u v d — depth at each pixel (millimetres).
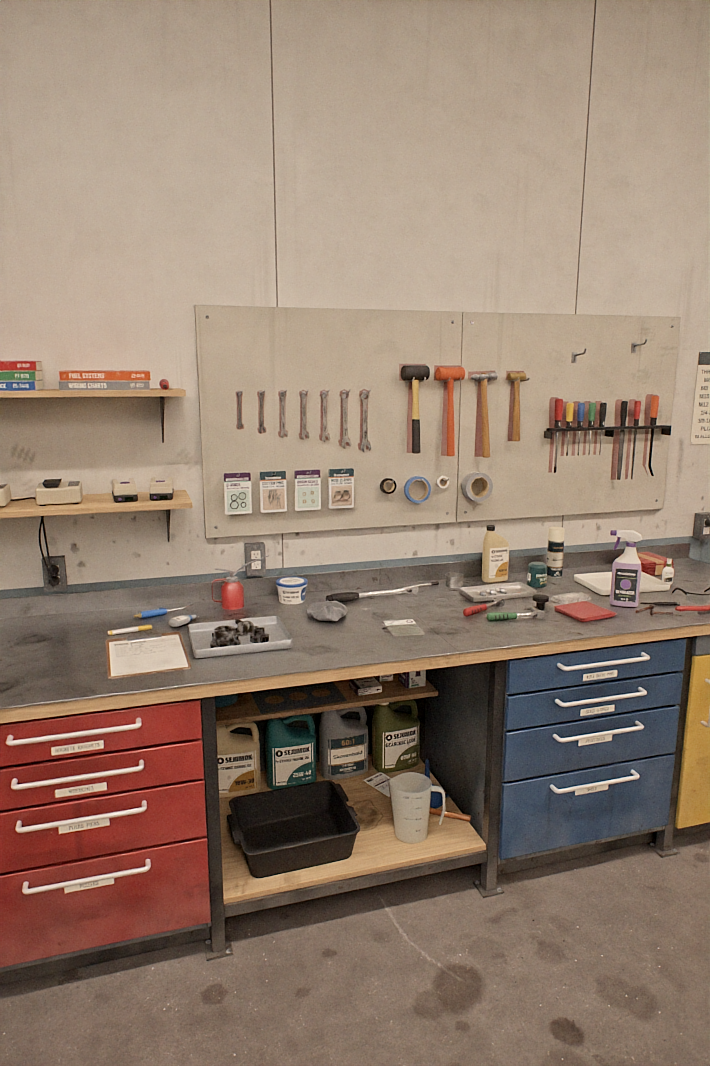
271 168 2560
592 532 3261
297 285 2667
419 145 2693
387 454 2874
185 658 2226
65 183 2387
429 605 2738
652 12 2851
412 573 3028
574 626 2520
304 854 2375
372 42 2574
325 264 2681
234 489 2694
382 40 2582
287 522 2812
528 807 2509
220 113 2478
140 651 2280
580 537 3247
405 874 2437
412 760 2992
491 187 2805
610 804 2614
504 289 2905
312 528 2846
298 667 2172
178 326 2576
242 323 2613
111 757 2042
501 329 2908
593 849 2738
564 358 3015
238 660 2223
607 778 2586
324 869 2398
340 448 2813
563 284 2975
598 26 2799
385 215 2709
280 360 2678
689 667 2616
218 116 2478
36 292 2426
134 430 2604
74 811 2042
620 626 2521
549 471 3103
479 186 2790
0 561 2563
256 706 2715
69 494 2383
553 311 2986
